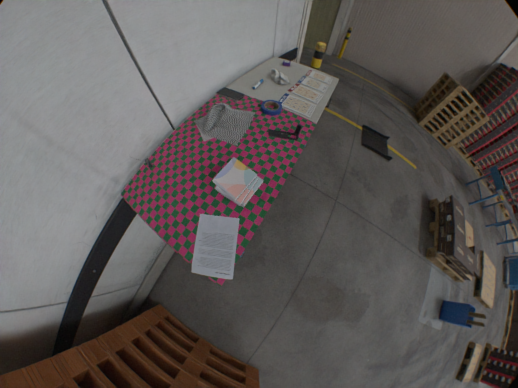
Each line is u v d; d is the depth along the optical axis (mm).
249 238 465
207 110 685
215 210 497
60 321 286
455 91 1081
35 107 122
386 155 1704
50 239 264
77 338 381
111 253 569
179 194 517
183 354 695
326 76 870
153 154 587
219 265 432
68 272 352
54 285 280
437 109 1606
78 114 247
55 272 288
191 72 537
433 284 1031
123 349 468
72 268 372
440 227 1139
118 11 155
